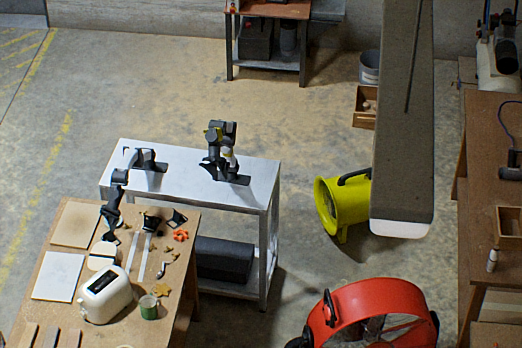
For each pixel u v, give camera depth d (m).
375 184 1.874
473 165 4.969
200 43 7.231
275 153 6.321
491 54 6.060
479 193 4.815
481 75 6.065
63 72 6.976
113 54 7.134
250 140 6.416
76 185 6.098
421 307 4.562
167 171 4.928
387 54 2.189
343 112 6.632
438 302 5.394
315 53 7.138
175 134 6.461
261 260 5.013
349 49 7.160
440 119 6.582
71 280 4.394
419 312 4.510
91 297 4.127
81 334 4.186
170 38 7.281
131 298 4.297
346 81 6.889
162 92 6.794
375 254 5.668
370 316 4.413
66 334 4.184
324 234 5.789
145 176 4.901
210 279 5.337
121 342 4.157
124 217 4.719
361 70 6.765
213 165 4.324
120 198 4.357
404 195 1.851
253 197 4.790
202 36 7.273
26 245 5.713
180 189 4.831
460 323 5.012
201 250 5.364
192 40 7.260
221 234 5.789
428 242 5.736
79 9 7.244
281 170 6.202
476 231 4.620
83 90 6.816
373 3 6.827
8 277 5.523
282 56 6.853
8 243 5.723
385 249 5.697
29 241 5.737
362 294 4.514
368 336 4.686
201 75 6.938
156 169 4.925
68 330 4.201
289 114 6.614
